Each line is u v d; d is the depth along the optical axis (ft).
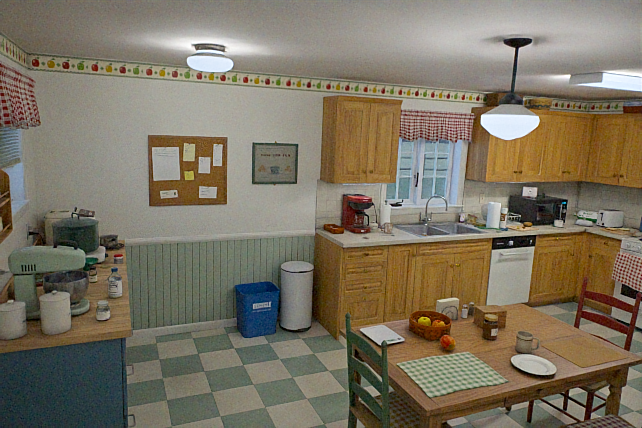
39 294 8.716
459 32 7.287
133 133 12.680
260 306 13.857
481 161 16.543
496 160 16.435
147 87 12.623
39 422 7.150
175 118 13.036
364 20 6.754
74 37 9.162
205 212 13.804
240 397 10.871
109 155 12.539
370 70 12.305
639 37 7.117
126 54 11.210
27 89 9.674
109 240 11.814
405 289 14.712
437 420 6.706
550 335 9.030
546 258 16.932
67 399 7.254
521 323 9.554
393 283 14.491
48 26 8.165
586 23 6.396
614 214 17.366
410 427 7.487
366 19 6.688
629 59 9.057
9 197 7.615
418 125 15.888
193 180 13.482
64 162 12.152
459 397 6.770
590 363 7.947
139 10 6.711
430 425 6.669
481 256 15.689
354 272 13.855
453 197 17.511
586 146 18.067
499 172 16.595
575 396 11.499
